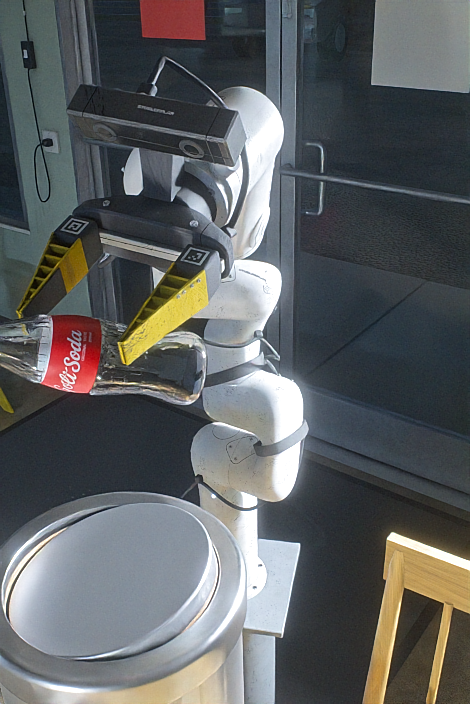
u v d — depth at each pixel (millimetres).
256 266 1033
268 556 1389
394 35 2138
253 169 612
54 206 3189
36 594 729
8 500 2630
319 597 2204
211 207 577
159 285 505
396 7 2103
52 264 537
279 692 1921
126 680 624
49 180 3122
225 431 1193
